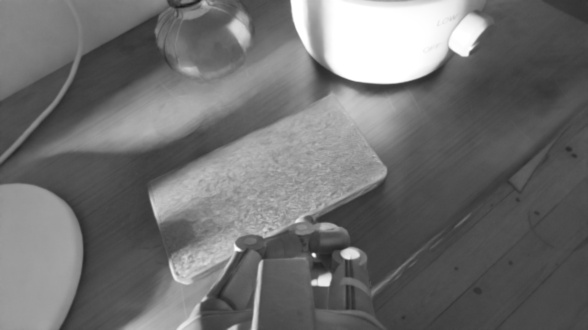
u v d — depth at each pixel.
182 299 0.248
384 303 0.979
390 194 0.268
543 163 0.763
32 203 0.283
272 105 0.326
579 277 0.948
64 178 0.314
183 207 0.266
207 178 0.275
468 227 1.054
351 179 0.261
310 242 0.161
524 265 0.981
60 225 0.272
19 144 0.339
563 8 0.727
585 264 0.962
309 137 0.283
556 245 0.996
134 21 0.433
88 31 0.408
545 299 0.932
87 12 0.392
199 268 0.242
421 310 0.958
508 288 0.957
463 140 0.283
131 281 0.259
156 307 0.247
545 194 1.074
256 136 0.289
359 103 0.314
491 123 0.287
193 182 0.275
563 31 0.327
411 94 0.312
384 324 0.953
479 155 0.274
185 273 0.242
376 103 0.312
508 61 0.317
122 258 0.269
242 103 0.332
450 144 0.282
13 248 0.255
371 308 0.126
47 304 0.241
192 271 0.242
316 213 0.255
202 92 0.345
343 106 0.315
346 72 0.309
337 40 0.277
